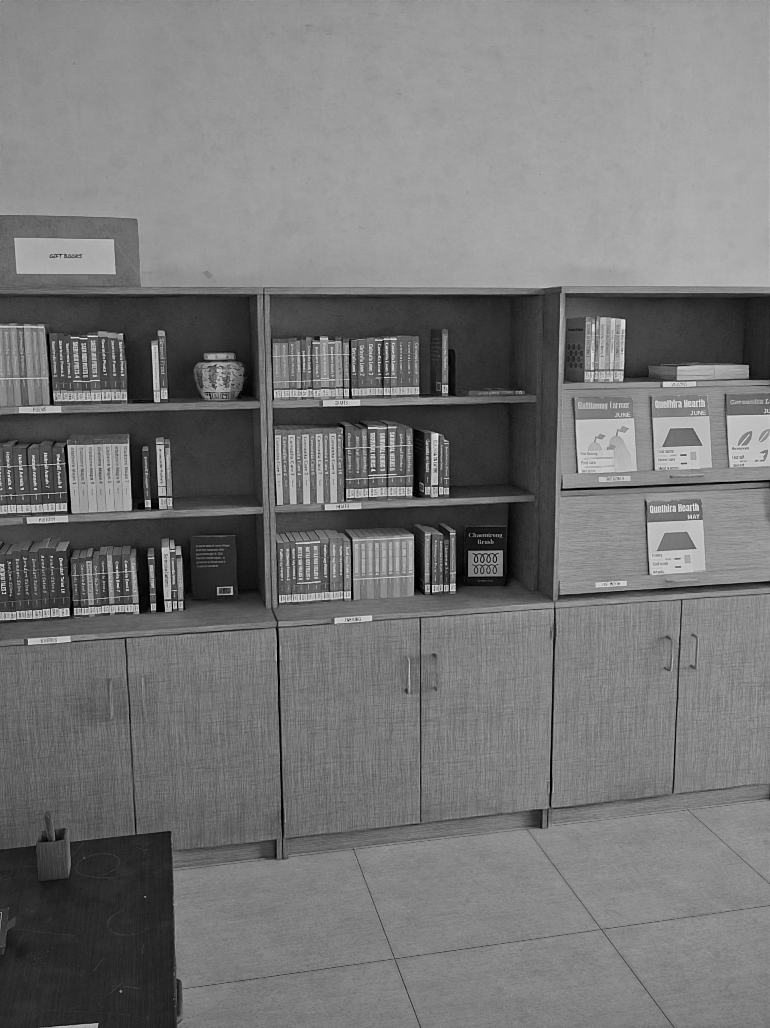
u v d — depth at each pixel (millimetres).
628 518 3358
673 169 3563
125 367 3049
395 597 3345
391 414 3469
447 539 3358
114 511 3100
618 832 3401
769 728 3531
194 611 3194
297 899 3013
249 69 3202
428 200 3395
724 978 2634
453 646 3219
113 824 3076
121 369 3032
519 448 3477
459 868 3181
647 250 3593
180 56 3151
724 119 3572
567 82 3429
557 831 3411
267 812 3178
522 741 3330
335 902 2996
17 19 3036
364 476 3252
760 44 3554
